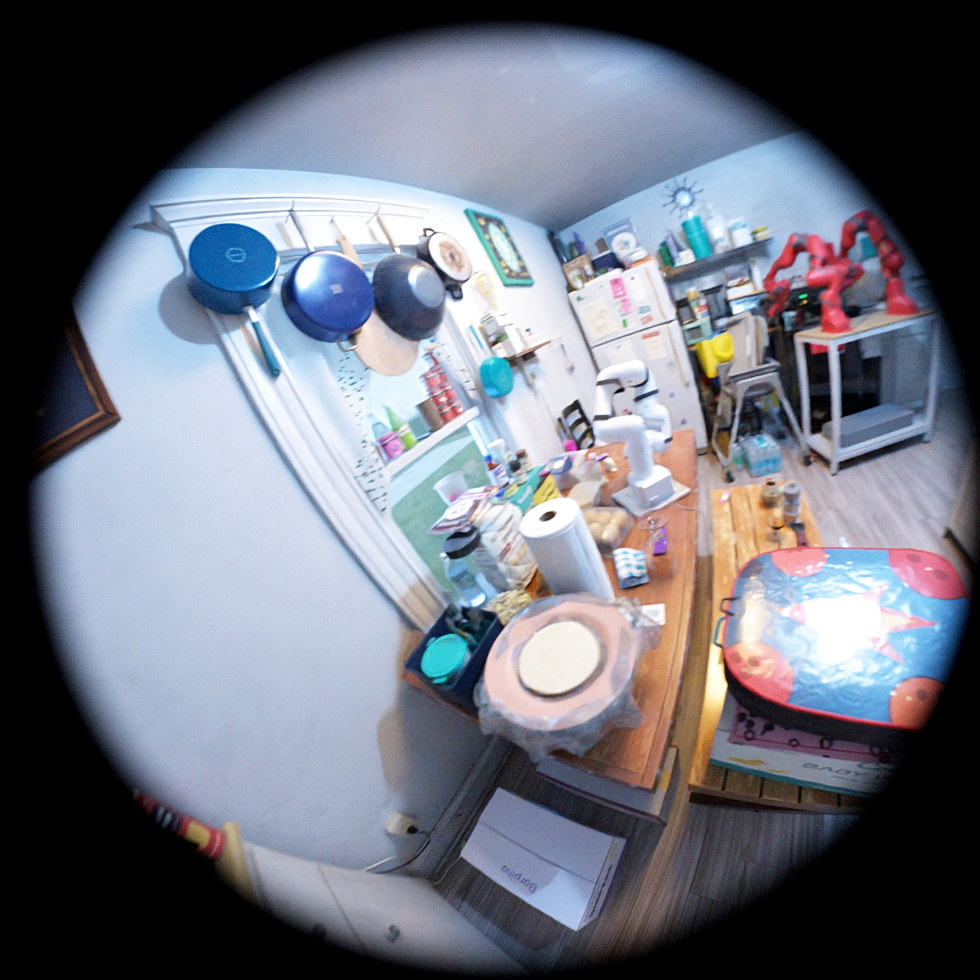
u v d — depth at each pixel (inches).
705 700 23.63
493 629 24.53
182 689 14.74
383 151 27.50
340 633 27.60
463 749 37.16
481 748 39.86
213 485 19.75
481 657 22.98
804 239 36.58
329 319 26.01
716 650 27.46
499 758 41.48
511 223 66.48
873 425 45.69
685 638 20.04
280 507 24.62
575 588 24.41
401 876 23.61
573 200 68.00
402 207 35.00
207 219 15.77
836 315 39.30
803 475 60.71
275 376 23.69
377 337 34.17
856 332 36.45
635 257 68.37
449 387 46.68
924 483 33.99
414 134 26.51
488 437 53.33
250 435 22.62
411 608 34.12
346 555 29.55
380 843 23.57
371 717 28.07
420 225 39.61
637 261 70.07
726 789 15.66
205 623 17.67
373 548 31.51
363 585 30.60
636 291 73.01
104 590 11.54
